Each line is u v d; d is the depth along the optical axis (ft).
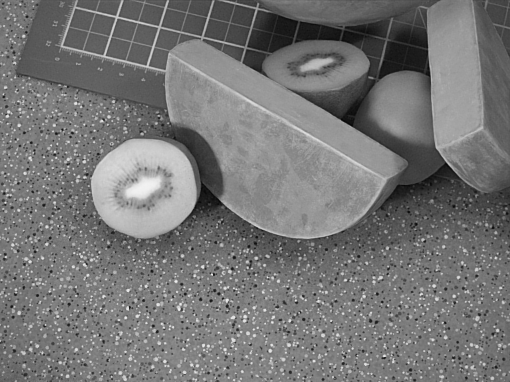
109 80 2.651
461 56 2.432
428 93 2.450
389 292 2.530
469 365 2.488
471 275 2.541
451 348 2.498
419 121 2.426
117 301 2.524
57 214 2.576
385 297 2.527
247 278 2.538
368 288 2.533
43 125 2.631
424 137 2.428
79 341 2.501
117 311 2.518
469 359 2.492
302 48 2.591
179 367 2.486
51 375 2.481
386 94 2.460
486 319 2.515
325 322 2.513
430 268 2.545
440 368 2.486
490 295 2.529
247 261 2.548
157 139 2.450
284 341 2.502
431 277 2.539
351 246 2.558
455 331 2.508
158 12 2.696
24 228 2.567
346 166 2.351
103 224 2.570
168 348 2.497
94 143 2.620
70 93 2.652
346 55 2.568
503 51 2.593
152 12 2.696
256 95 2.427
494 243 2.560
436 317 2.516
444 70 2.435
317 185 2.397
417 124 2.424
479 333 2.507
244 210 2.506
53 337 2.503
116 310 2.519
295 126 2.378
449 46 2.480
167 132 2.627
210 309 2.520
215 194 2.531
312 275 2.540
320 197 2.403
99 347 2.497
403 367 2.487
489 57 2.459
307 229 2.445
